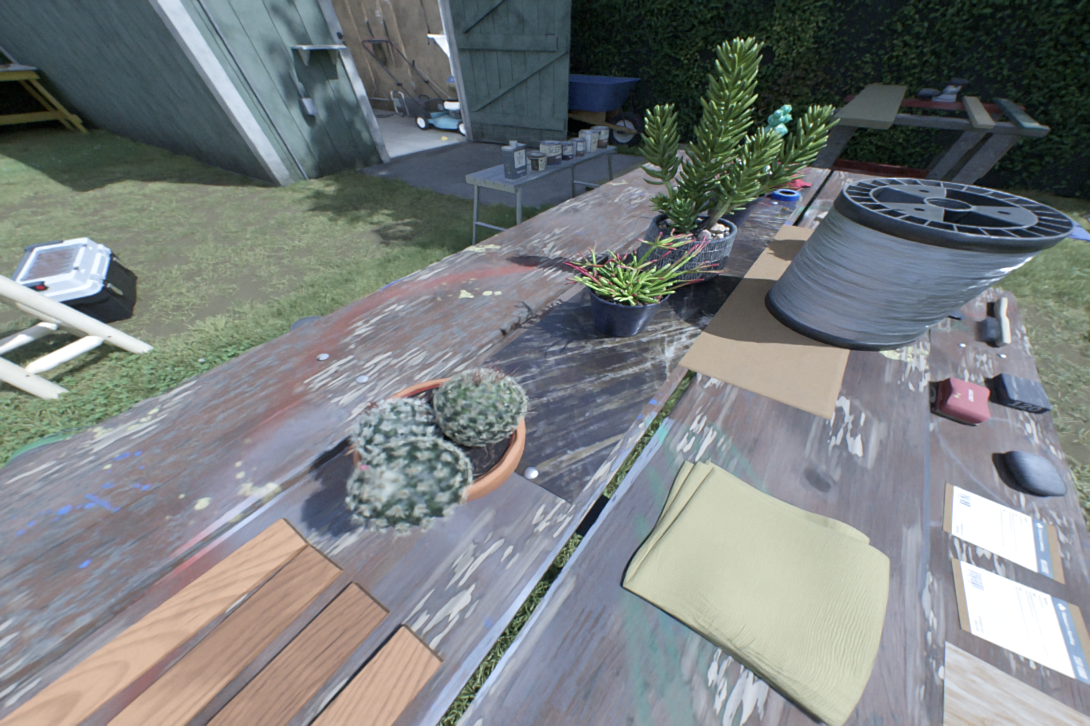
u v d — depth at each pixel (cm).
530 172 180.7
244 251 206.3
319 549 29.2
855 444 36.9
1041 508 59.5
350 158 316.5
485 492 25.1
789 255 67.6
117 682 23.0
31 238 216.3
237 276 188.0
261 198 271.0
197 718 22.1
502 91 348.1
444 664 24.0
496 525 30.7
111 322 158.5
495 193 281.9
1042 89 251.5
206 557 28.7
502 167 186.8
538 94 339.5
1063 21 229.1
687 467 34.7
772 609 25.8
